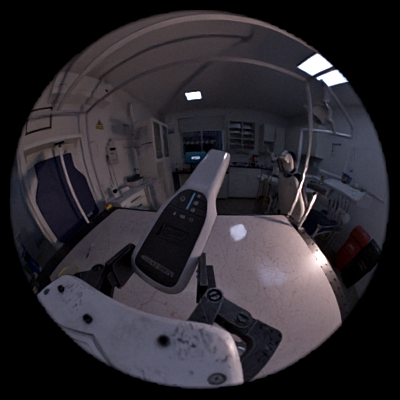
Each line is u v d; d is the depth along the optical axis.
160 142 1.726
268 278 0.272
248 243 0.448
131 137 1.239
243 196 2.551
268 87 0.816
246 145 2.249
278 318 0.128
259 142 2.205
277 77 0.525
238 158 2.549
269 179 1.012
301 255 0.309
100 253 0.361
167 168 2.135
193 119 2.153
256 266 0.331
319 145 0.930
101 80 0.365
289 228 0.486
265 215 0.637
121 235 0.504
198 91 1.205
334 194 0.848
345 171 0.567
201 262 0.072
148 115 1.664
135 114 1.292
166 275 0.068
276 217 0.601
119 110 0.934
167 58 0.426
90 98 0.374
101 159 0.898
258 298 0.215
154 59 0.398
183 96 1.387
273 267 0.307
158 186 1.587
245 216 0.649
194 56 0.441
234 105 1.755
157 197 1.567
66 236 0.439
